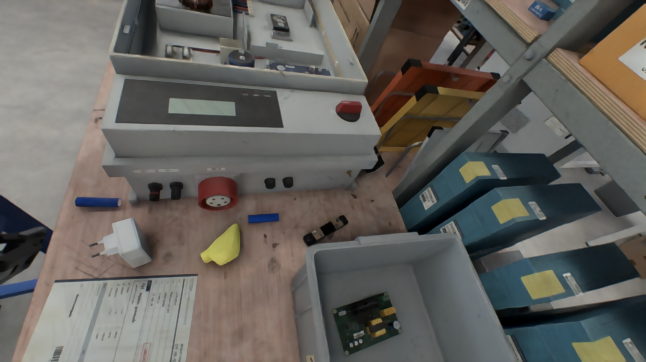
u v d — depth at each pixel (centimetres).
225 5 65.0
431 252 54.2
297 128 47.0
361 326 50.4
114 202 49.0
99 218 48.4
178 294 45.5
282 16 77.3
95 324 40.3
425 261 56.2
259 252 53.4
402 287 57.6
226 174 49.7
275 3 84.2
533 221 48.4
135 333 41.1
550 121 186.4
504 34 45.3
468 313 46.0
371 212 66.9
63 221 46.5
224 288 48.0
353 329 49.7
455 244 48.6
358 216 65.1
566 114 37.4
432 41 102.1
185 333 42.8
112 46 41.0
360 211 66.1
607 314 39.6
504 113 50.7
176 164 43.7
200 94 44.6
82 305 41.1
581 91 36.0
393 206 70.1
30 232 29.1
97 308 41.4
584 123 35.6
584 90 35.7
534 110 191.4
